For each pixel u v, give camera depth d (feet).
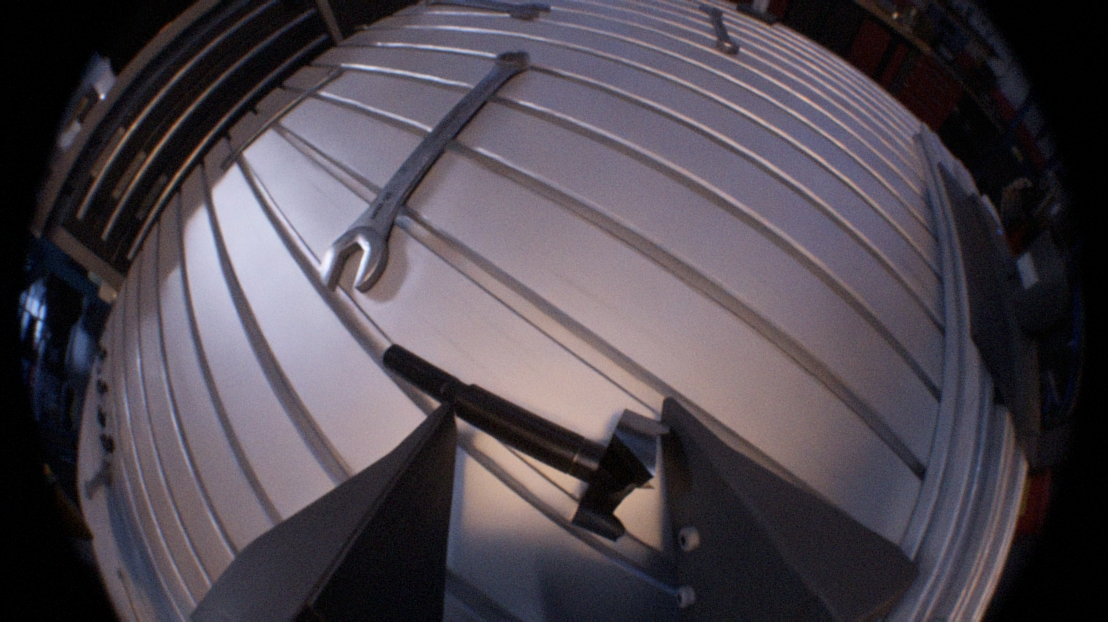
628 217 0.429
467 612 0.258
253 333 0.411
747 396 0.336
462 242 0.424
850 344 0.350
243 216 0.497
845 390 0.339
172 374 0.363
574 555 0.284
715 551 0.172
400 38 0.787
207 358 0.374
